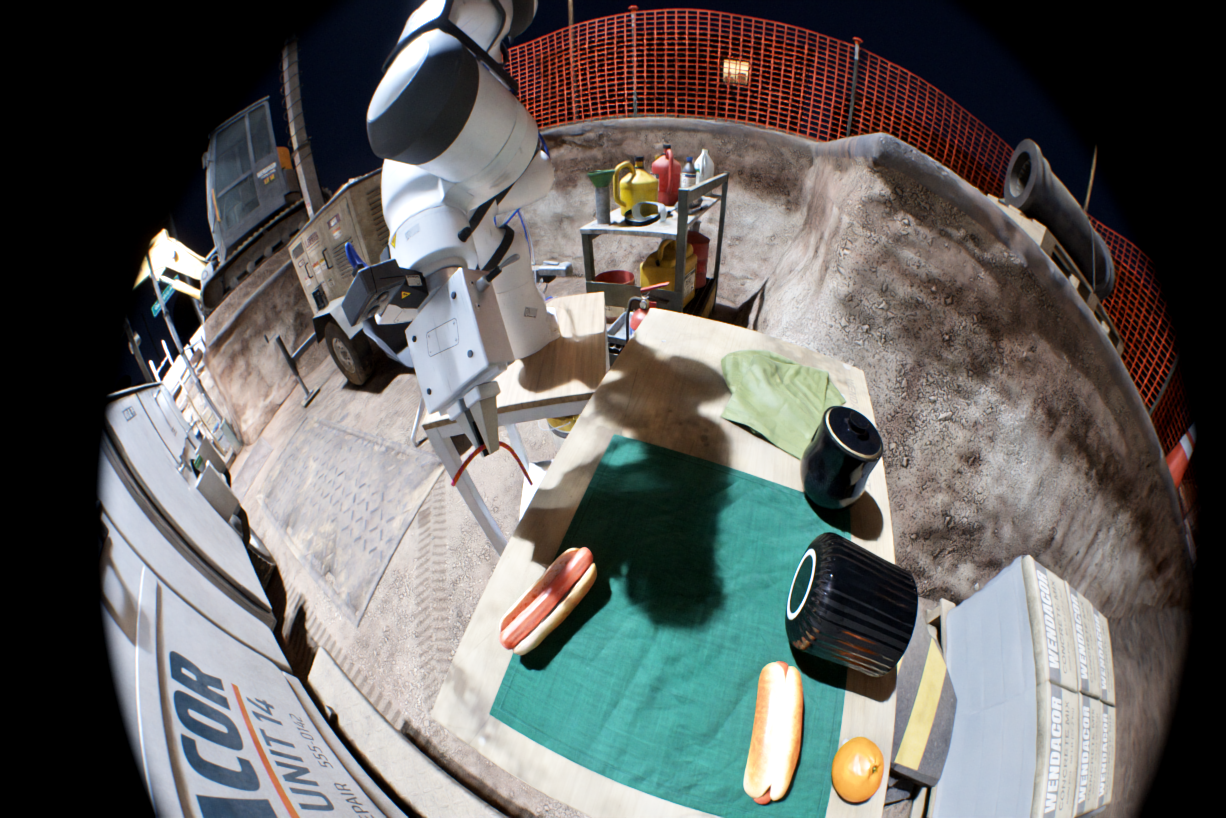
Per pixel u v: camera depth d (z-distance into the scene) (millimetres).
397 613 1141
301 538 1301
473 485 765
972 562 1056
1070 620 466
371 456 1600
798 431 492
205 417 1545
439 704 294
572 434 487
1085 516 649
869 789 215
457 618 1150
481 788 852
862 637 248
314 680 605
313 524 1352
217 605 300
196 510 357
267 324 1741
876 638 245
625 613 353
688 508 420
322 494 1464
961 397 853
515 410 595
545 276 1688
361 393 1991
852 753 239
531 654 328
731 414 504
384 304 187
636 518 413
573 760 277
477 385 252
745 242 2242
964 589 1100
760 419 494
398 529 1338
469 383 254
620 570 378
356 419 1818
